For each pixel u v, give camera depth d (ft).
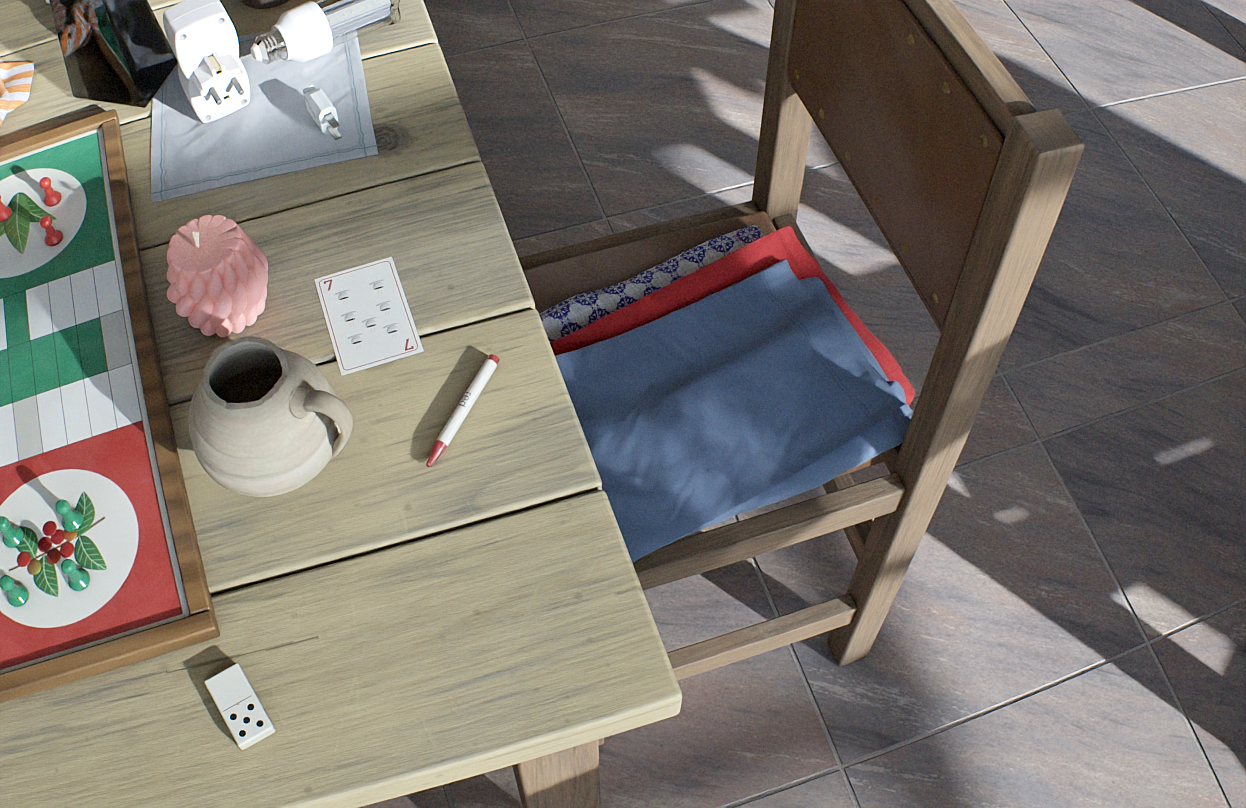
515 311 2.847
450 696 2.316
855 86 3.355
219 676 2.301
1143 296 5.983
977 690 4.834
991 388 5.669
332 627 2.396
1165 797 4.526
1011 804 4.552
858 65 3.295
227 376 2.520
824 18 3.418
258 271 2.734
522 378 2.729
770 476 3.641
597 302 4.002
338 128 3.175
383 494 2.566
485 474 2.593
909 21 2.934
